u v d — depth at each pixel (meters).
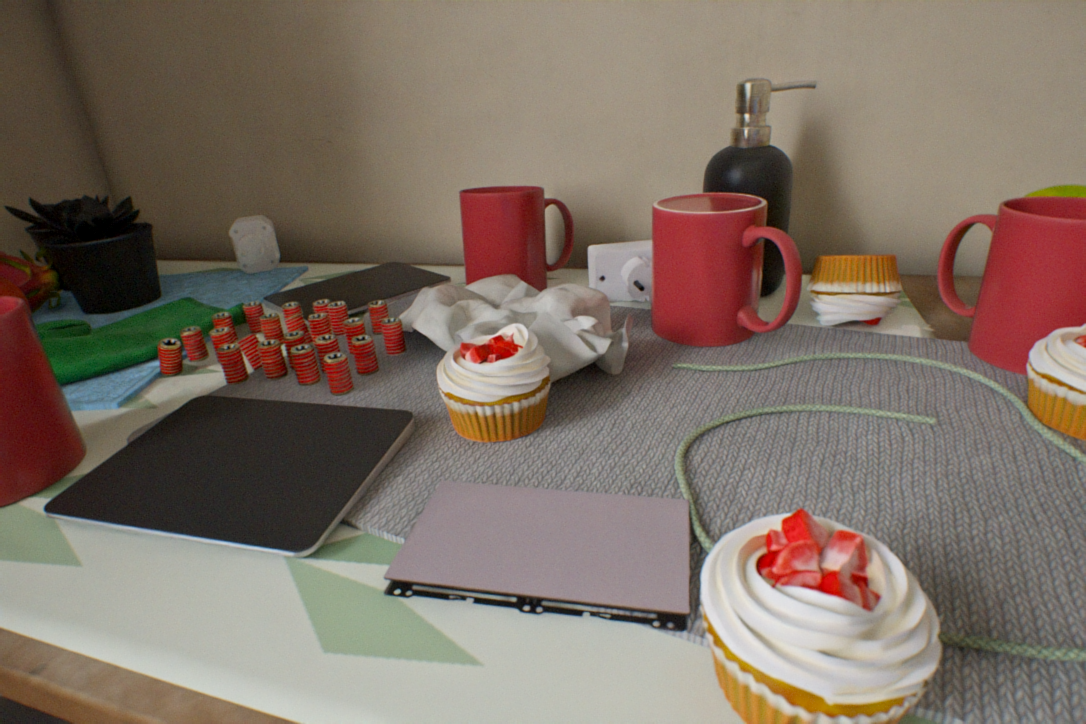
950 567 0.234
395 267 0.684
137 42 0.743
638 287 0.512
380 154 0.708
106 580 0.264
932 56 0.515
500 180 0.677
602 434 0.341
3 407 0.309
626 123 0.613
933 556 0.240
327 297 0.597
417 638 0.226
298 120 0.721
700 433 0.331
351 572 0.260
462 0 0.611
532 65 0.617
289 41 0.684
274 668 0.217
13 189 0.737
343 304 0.504
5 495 0.317
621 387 0.392
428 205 0.716
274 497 0.295
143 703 0.207
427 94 0.662
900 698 0.158
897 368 0.391
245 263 0.716
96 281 0.594
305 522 0.277
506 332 0.358
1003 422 0.325
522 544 0.255
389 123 0.689
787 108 0.564
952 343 0.420
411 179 0.709
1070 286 0.340
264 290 0.655
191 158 0.791
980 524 0.254
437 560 0.249
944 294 0.442
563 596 0.227
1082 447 0.299
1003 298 0.370
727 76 0.568
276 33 0.685
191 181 0.806
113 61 0.765
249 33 0.694
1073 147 0.510
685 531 0.256
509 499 0.284
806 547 0.179
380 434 0.337
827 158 0.571
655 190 0.631
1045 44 0.488
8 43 0.718
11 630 0.240
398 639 0.226
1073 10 0.474
